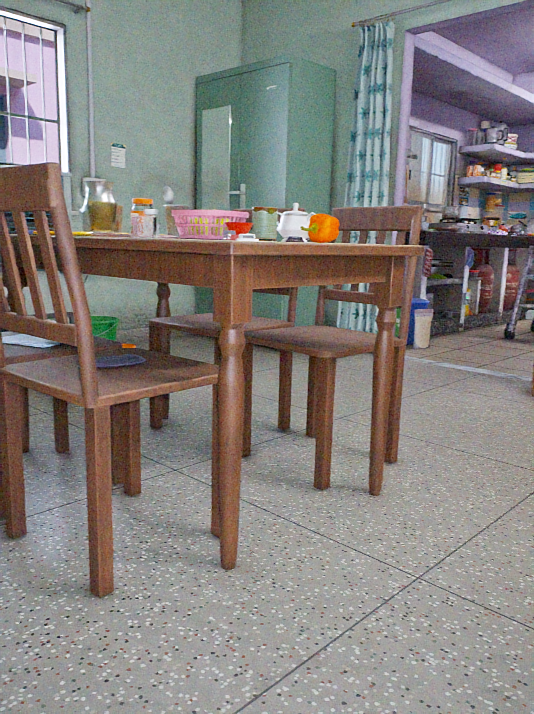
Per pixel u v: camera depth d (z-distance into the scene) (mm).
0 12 3437
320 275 1493
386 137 3826
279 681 1056
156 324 2313
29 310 3204
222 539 1393
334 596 1314
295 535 1581
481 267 5733
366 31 3796
